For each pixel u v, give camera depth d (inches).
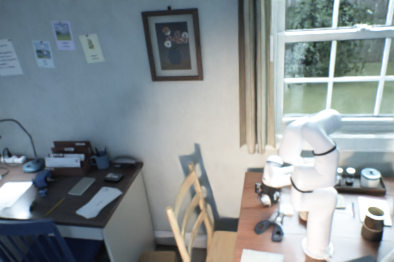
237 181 81.81
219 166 80.77
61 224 66.14
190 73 70.72
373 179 64.69
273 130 69.74
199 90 72.45
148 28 67.60
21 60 77.74
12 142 90.41
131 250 79.01
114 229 70.29
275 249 54.90
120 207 73.04
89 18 69.71
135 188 81.09
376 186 65.65
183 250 59.77
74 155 81.67
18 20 73.12
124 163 81.59
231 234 74.61
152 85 74.12
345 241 55.08
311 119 44.93
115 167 81.94
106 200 70.34
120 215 73.06
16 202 73.00
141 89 75.12
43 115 84.03
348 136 70.68
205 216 73.65
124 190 73.45
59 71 77.12
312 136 43.39
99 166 81.76
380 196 64.30
